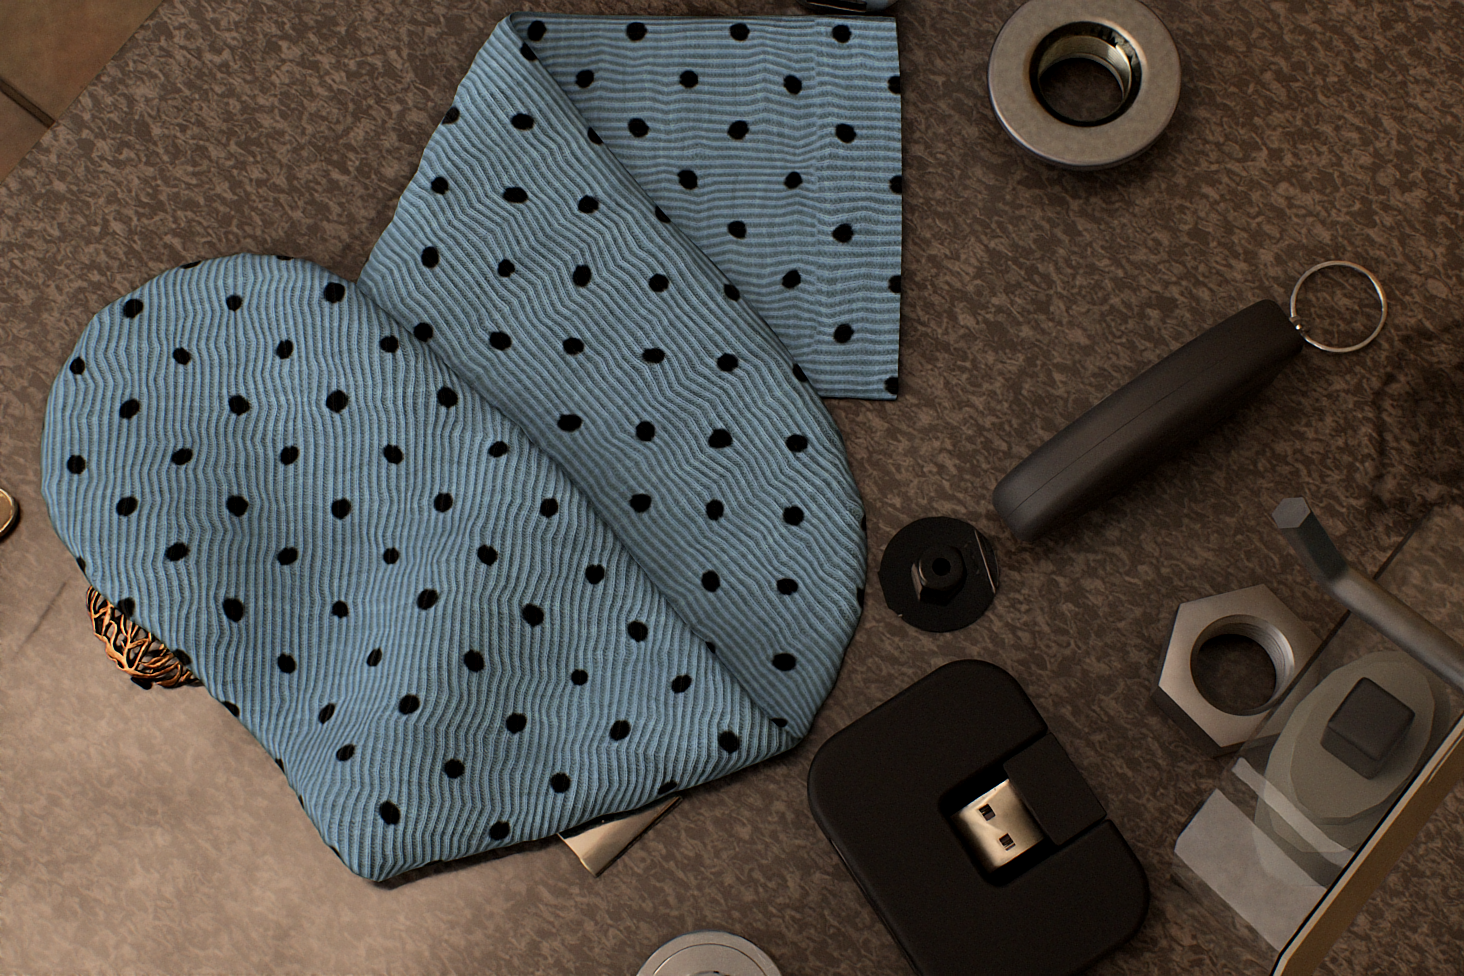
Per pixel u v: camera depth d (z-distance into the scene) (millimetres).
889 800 632
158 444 657
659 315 662
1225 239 672
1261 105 678
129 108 682
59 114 1633
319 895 643
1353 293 669
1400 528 657
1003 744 634
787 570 653
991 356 667
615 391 660
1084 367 666
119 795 649
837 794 632
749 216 670
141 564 645
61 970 641
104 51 1640
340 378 656
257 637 647
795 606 651
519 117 666
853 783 633
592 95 676
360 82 682
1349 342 666
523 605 642
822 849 644
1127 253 671
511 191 665
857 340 664
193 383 661
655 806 644
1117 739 648
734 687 634
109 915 643
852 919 641
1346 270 670
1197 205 673
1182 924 639
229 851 646
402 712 632
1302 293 669
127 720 652
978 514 659
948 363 666
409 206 664
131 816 648
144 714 652
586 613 645
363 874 629
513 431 653
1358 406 663
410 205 664
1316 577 379
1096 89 680
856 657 653
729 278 667
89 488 655
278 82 683
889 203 671
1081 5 665
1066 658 652
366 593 651
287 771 644
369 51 684
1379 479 659
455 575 642
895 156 673
